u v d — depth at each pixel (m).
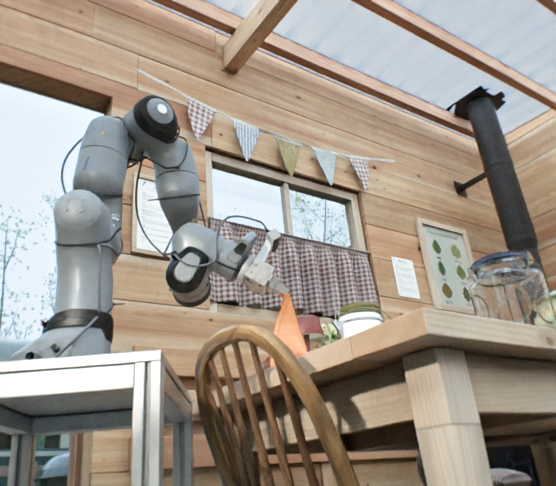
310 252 2.396
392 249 2.735
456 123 3.357
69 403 1.098
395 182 2.985
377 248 2.673
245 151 2.389
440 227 3.003
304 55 2.751
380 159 2.938
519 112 3.424
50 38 2.095
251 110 2.569
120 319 1.791
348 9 2.619
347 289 2.456
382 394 0.936
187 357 1.826
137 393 0.812
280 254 2.348
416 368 0.855
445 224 3.088
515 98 3.288
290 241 2.371
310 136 2.738
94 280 1.087
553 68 3.044
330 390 1.049
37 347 1.016
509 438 1.677
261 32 2.371
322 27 2.676
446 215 3.130
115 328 1.769
